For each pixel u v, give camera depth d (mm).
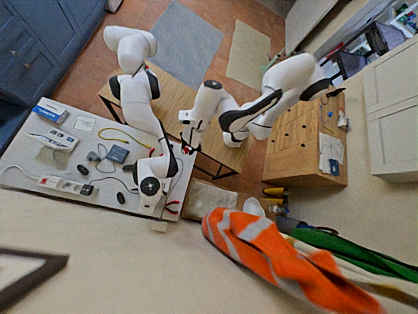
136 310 216
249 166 2019
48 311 182
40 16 1137
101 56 1721
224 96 538
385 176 1046
